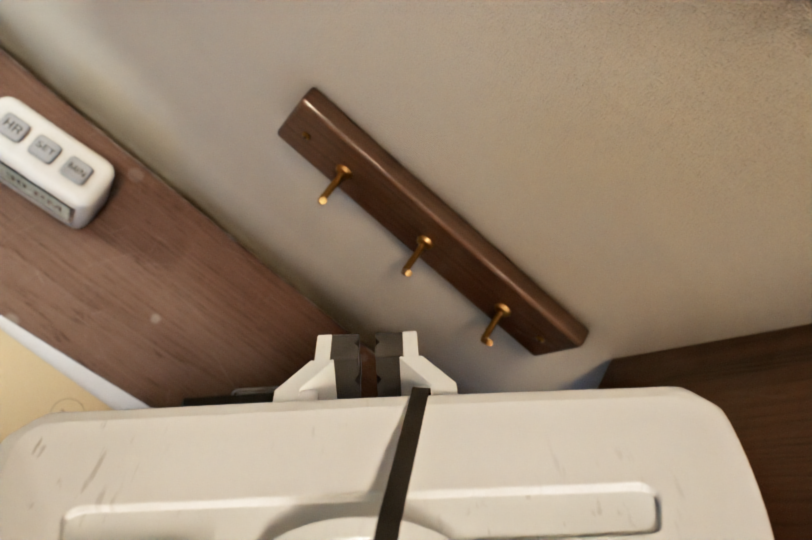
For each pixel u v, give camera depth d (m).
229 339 0.602
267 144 0.504
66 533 0.184
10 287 0.546
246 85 0.463
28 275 0.553
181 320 0.590
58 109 0.589
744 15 0.257
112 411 0.221
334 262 0.591
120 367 0.564
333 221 0.538
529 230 0.419
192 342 0.589
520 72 0.333
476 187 0.414
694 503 0.181
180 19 0.446
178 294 0.594
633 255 0.387
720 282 0.367
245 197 0.588
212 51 0.454
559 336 0.461
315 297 0.670
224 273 0.612
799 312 0.353
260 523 0.185
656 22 0.278
